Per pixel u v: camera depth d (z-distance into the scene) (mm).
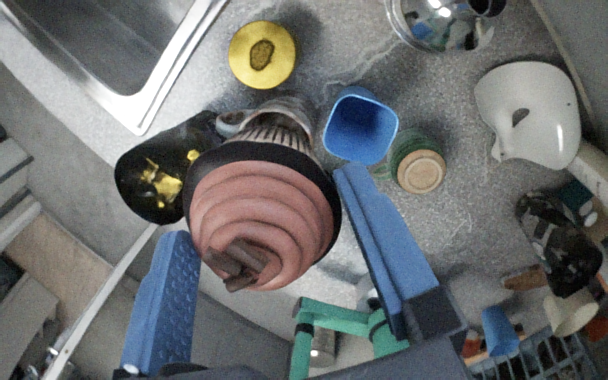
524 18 259
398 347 368
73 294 2578
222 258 89
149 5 447
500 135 329
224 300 2104
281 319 2147
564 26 225
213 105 371
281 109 269
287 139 113
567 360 446
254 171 95
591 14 162
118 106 381
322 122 369
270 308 2083
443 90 326
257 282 95
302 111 293
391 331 64
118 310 1894
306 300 446
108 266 2125
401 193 410
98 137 416
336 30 307
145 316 74
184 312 88
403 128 359
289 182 97
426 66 314
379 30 301
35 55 342
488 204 401
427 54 307
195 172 100
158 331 72
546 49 271
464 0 175
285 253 90
